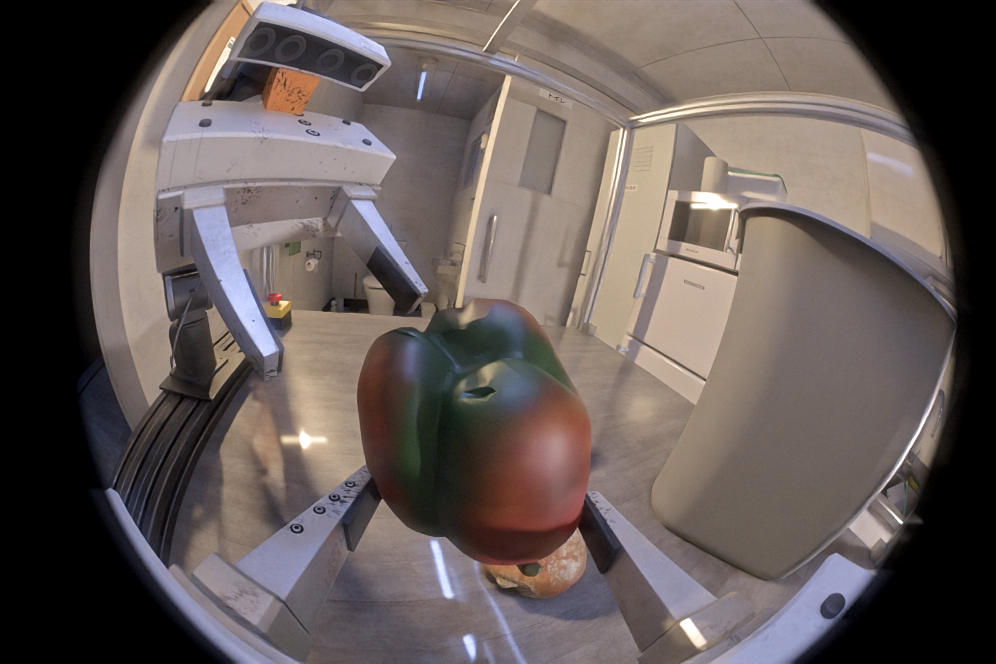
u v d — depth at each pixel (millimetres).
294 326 530
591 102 663
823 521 83
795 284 137
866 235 331
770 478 149
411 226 2791
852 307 94
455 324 65
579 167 1300
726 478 187
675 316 856
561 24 807
